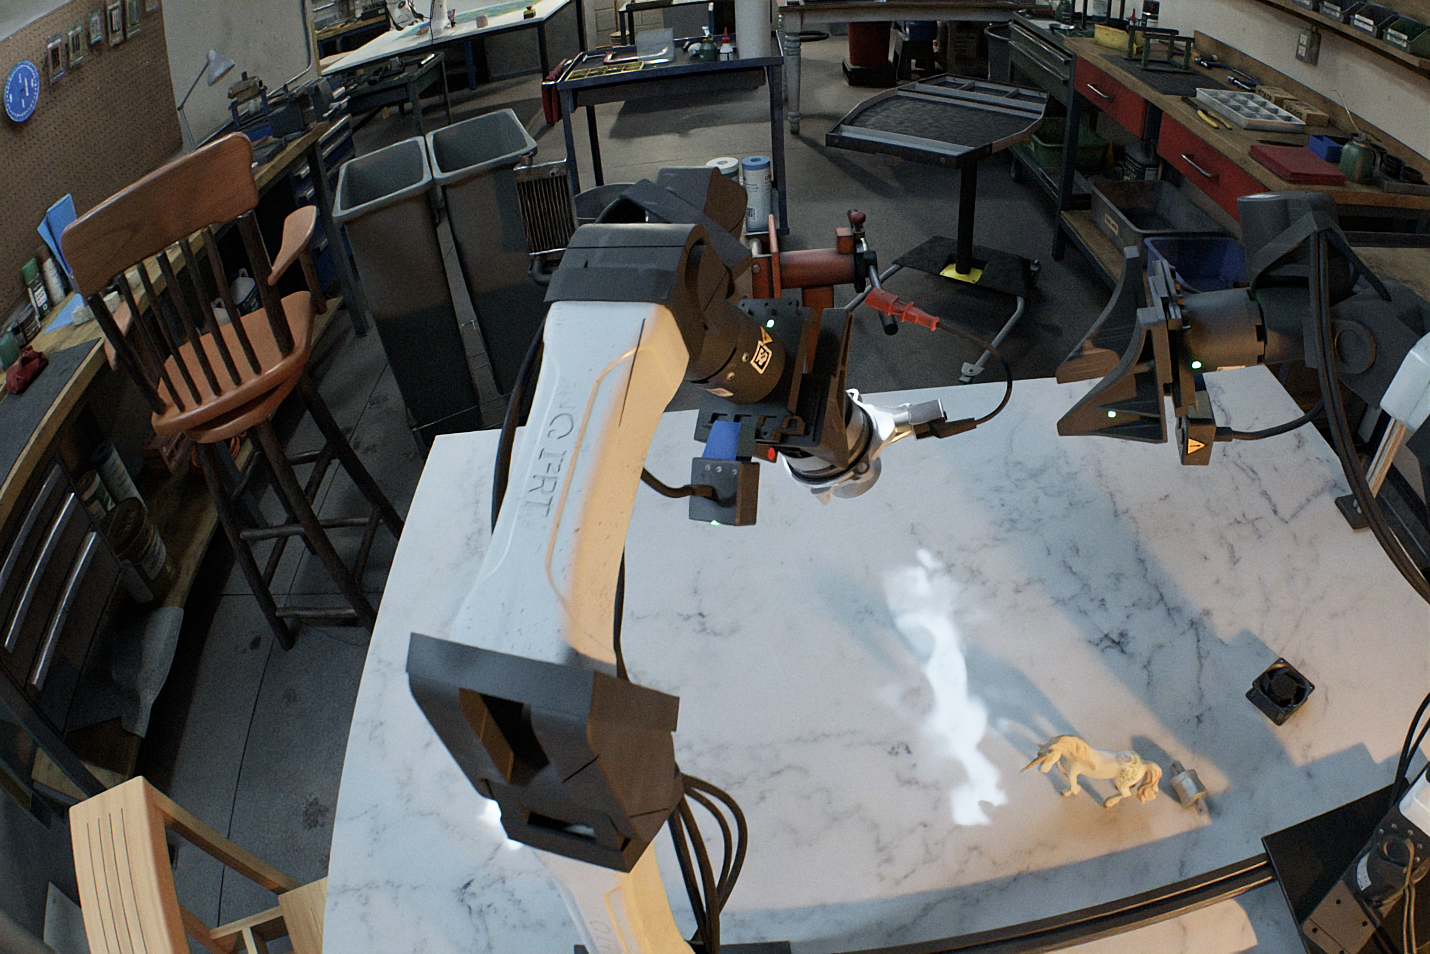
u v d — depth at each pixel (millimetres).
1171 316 515
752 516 535
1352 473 434
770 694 838
